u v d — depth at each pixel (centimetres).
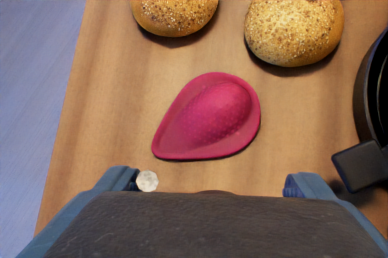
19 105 129.7
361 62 23.3
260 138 23.3
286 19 21.3
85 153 24.9
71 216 7.0
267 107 23.8
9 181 122.7
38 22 137.8
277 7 21.6
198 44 25.7
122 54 26.4
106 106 25.5
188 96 24.4
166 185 23.4
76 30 134.3
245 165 23.0
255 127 23.0
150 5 23.6
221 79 24.3
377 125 20.6
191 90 24.4
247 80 24.5
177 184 23.4
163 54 25.9
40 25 137.3
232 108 22.3
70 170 24.7
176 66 25.5
